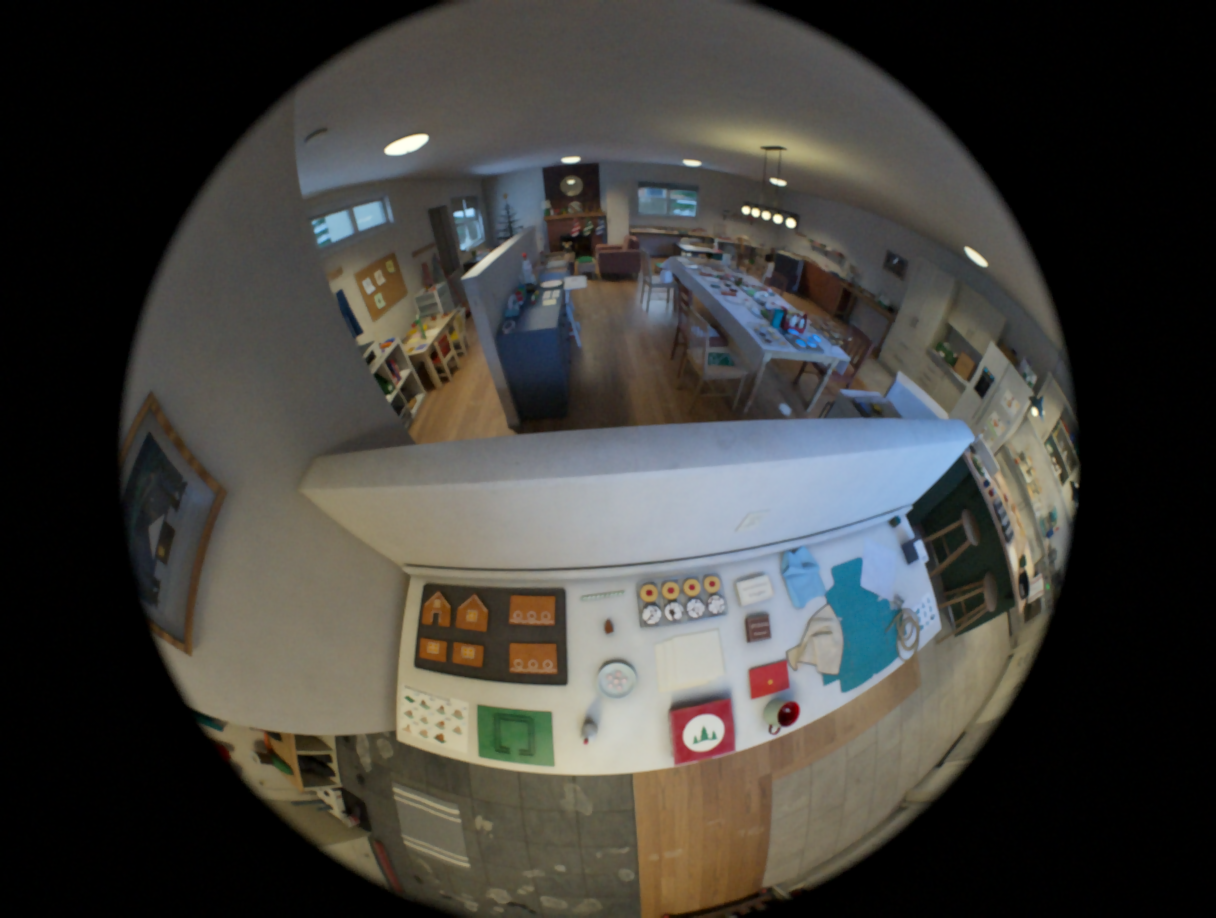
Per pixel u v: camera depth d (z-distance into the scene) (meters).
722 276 3.000
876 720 0.728
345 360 0.701
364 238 1.848
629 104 1.053
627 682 0.716
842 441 0.526
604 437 0.556
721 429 0.559
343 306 1.798
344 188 1.230
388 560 0.881
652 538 0.757
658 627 0.829
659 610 0.846
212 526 0.200
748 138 1.418
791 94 0.374
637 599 0.882
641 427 0.569
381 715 0.550
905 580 0.748
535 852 0.489
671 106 1.018
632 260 4.766
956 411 1.761
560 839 0.585
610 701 0.683
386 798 0.549
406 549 0.794
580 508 0.603
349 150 0.599
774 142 1.285
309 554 0.514
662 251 6.446
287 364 0.454
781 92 0.397
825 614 0.763
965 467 0.969
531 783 0.862
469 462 0.532
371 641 0.668
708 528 0.738
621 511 0.624
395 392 2.371
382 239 2.153
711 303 2.666
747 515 0.695
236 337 0.256
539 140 2.046
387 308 2.539
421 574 0.926
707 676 0.708
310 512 0.546
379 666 0.658
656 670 0.739
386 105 0.353
